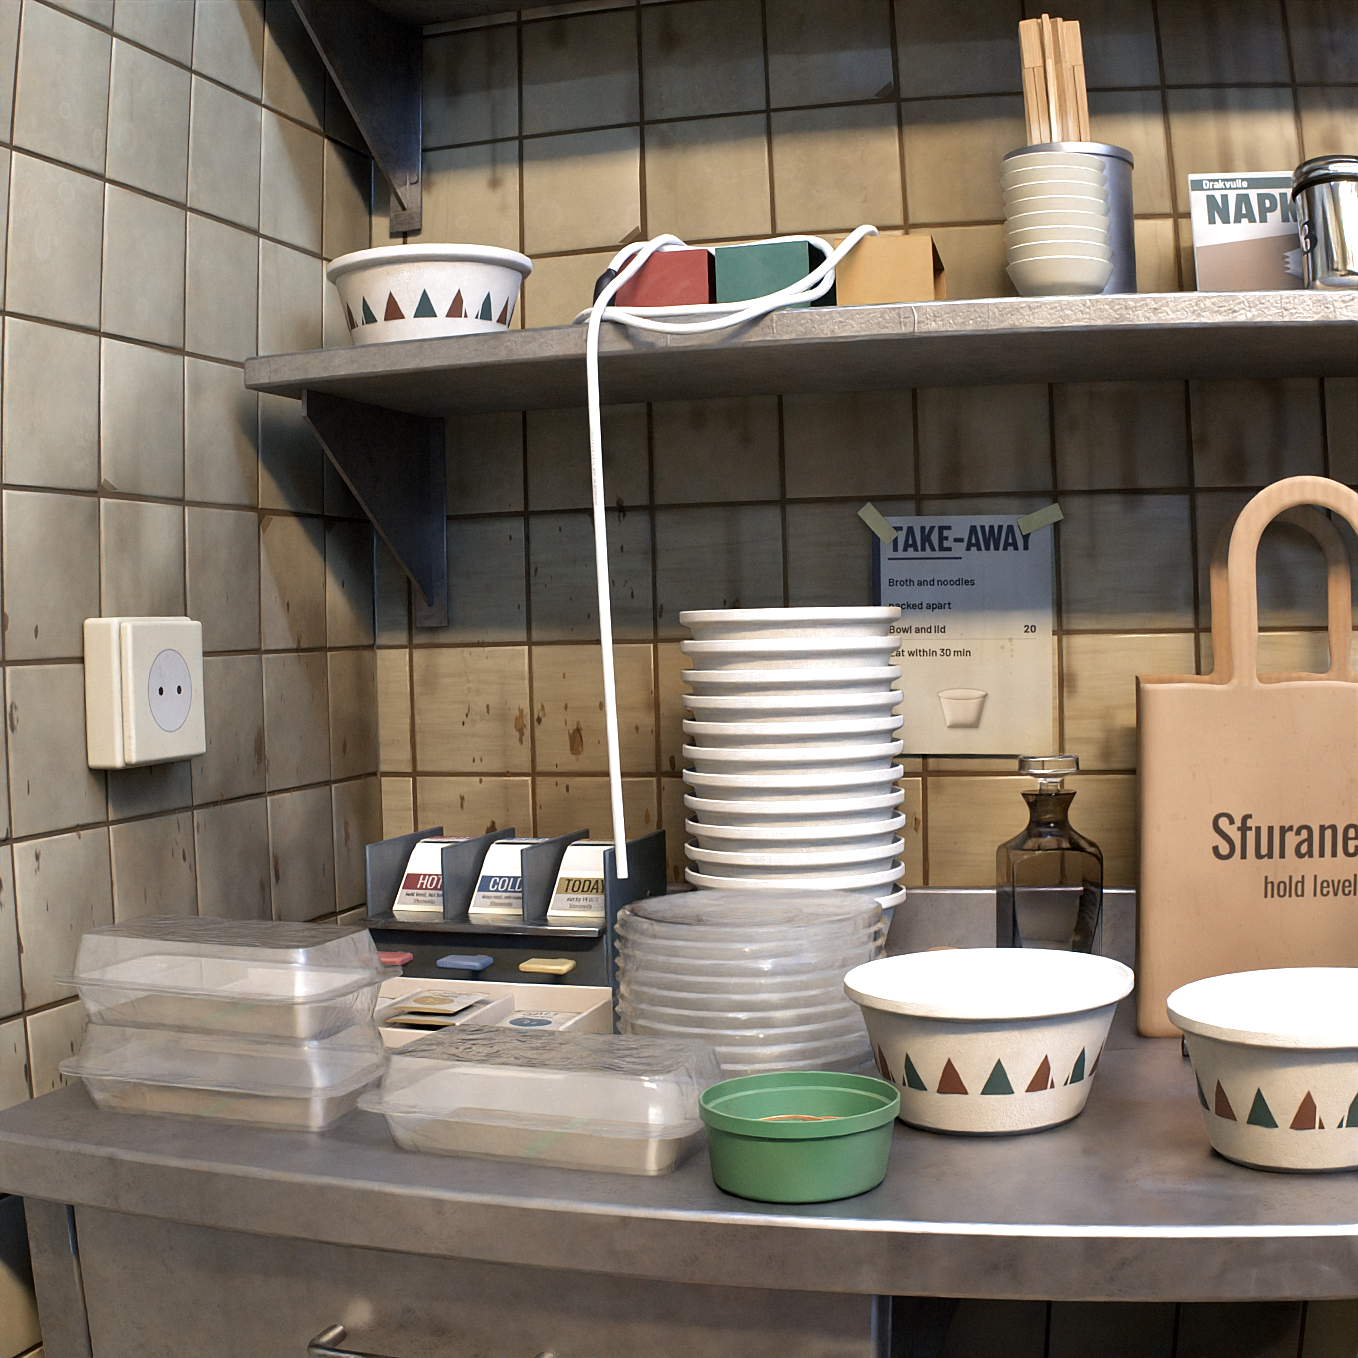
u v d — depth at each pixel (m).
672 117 1.333
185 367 1.152
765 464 1.321
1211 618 1.181
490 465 1.388
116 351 1.070
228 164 1.194
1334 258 0.995
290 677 1.289
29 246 0.978
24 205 0.970
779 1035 1.018
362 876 1.394
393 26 1.362
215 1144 0.857
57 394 1.011
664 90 1.333
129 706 1.031
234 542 1.215
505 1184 0.796
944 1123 0.848
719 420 1.331
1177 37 1.212
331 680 1.351
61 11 0.993
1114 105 1.229
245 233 1.222
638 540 1.353
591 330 1.097
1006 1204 0.738
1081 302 1.013
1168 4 1.212
